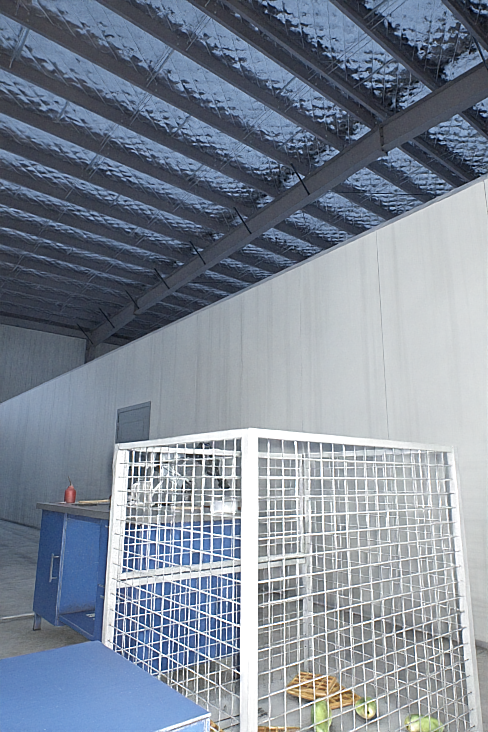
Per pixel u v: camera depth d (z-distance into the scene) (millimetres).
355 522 4009
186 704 1065
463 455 3387
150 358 7354
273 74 10208
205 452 2057
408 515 3646
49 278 19168
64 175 13178
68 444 9577
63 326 23662
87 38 9330
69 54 9651
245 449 1224
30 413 12002
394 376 3924
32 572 5481
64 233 16013
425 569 3480
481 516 3232
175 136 11893
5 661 1307
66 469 9458
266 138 12026
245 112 11186
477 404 3363
